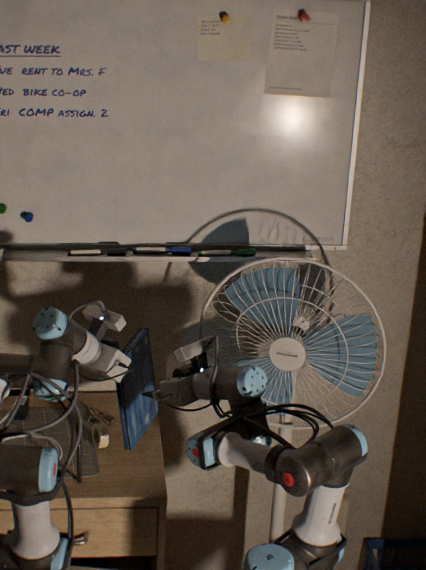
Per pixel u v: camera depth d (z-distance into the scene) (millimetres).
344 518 2656
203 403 2510
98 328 1922
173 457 2563
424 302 2465
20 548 1724
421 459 2650
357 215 2355
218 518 2654
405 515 2718
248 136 2236
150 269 2352
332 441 1700
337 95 2221
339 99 2225
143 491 2066
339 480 1724
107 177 2238
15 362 1782
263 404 1912
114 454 2192
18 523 1696
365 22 2160
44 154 2202
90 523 2061
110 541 2084
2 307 2349
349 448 1709
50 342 1801
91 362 1910
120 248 2265
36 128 2177
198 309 2406
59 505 2033
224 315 2420
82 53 2124
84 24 2101
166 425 2523
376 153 2299
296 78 2196
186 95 2185
